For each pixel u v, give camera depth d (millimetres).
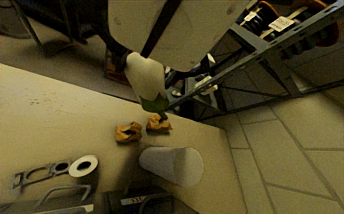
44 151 220
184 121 530
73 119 275
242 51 1002
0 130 202
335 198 328
